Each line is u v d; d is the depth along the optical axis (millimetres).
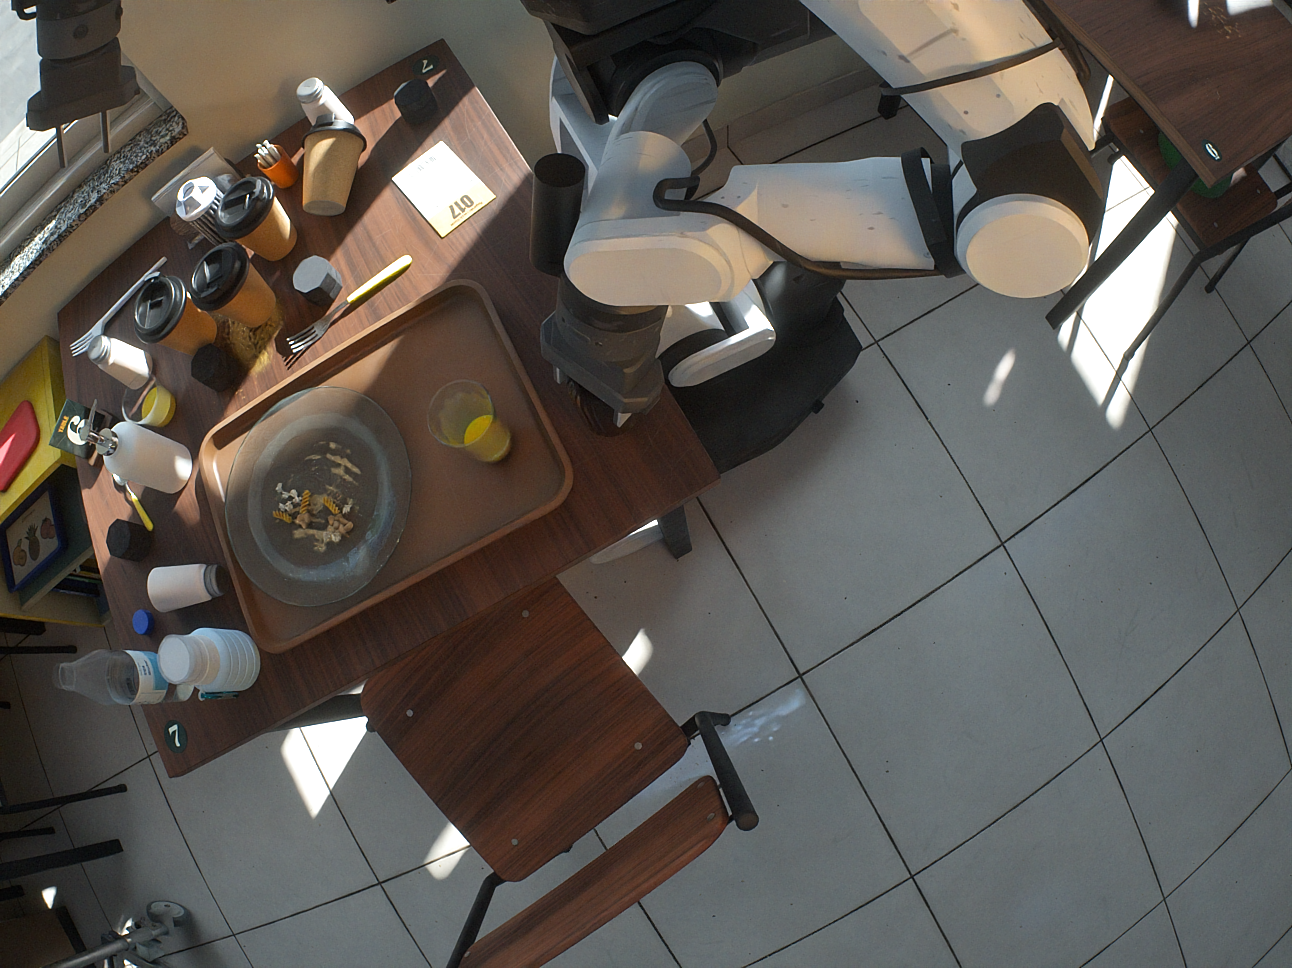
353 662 779
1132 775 1293
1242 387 1435
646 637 1489
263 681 785
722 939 1335
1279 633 1295
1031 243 335
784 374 1396
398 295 867
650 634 1490
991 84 276
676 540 1270
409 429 824
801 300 1263
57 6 364
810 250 435
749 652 1461
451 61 948
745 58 629
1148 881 1224
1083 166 290
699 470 782
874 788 1372
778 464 1533
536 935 681
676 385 1316
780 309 1263
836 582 1470
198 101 856
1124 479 1436
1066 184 302
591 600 1516
